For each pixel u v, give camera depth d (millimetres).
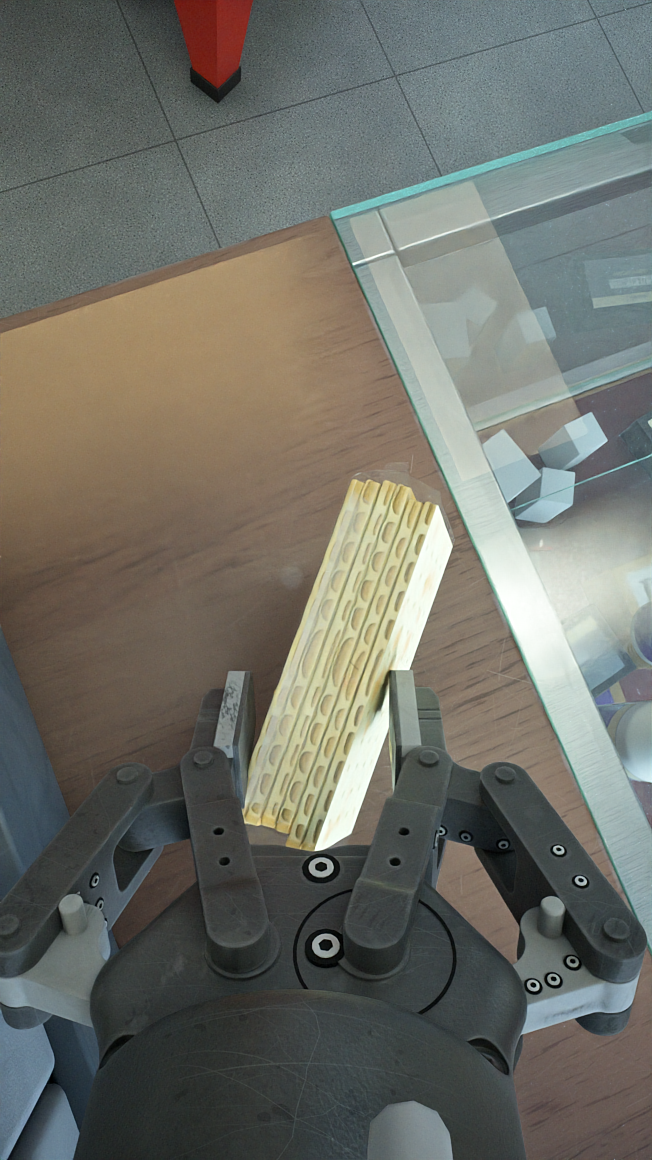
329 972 167
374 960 163
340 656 246
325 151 1454
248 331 379
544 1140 337
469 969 166
